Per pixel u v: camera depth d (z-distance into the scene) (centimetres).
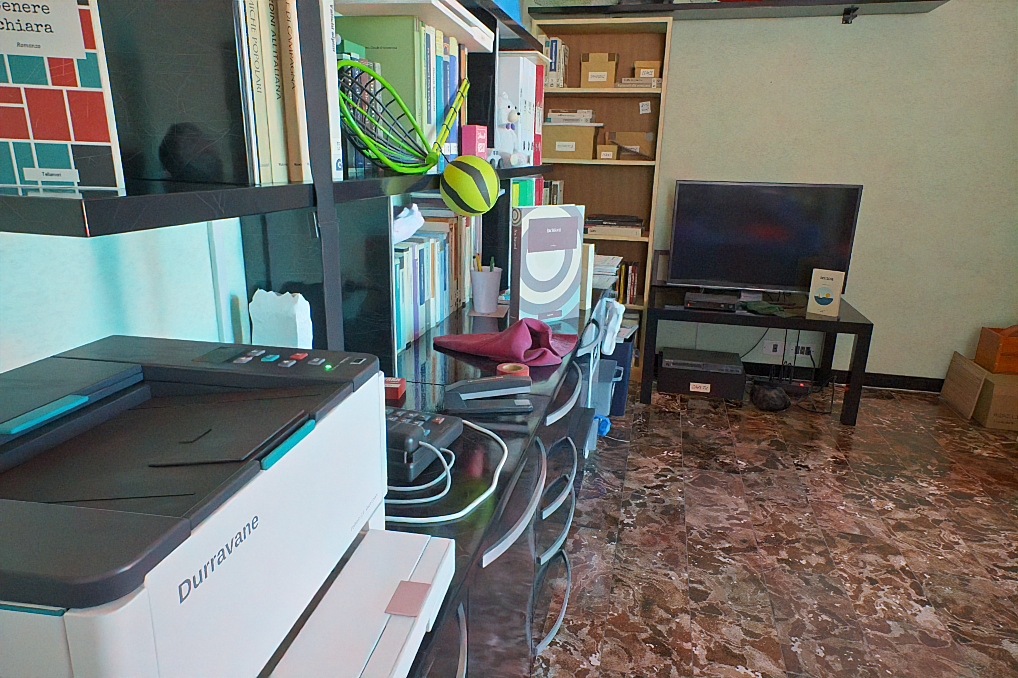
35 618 33.0
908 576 182.6
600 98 324.5
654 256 337.3
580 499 216.9
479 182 124.0
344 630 52.4
